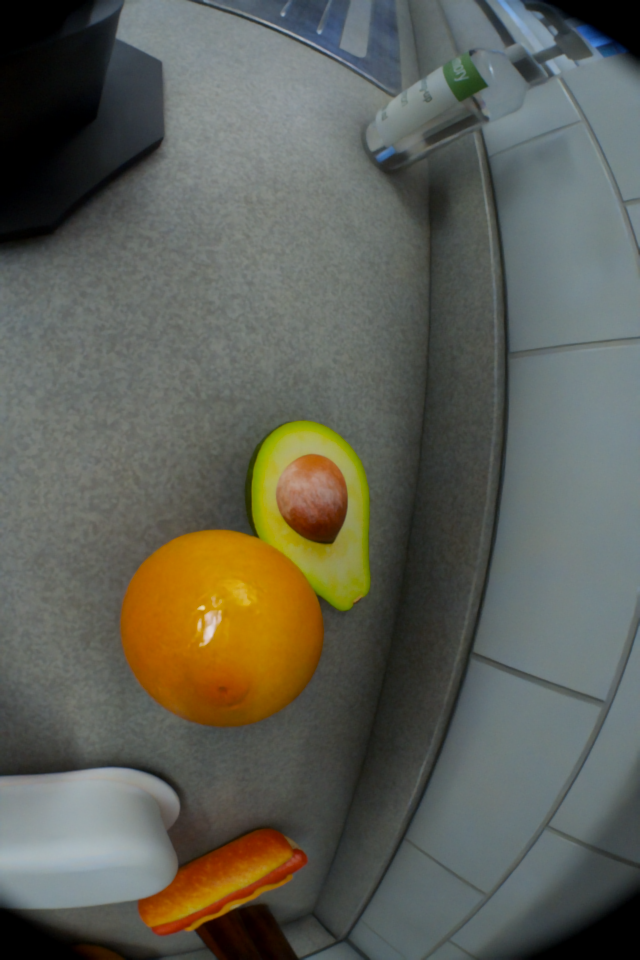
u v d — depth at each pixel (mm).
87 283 138
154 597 113
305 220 199
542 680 169
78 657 145
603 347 160
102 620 153
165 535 169
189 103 145
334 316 215
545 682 167
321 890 258
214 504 182
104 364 148
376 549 244
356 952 186
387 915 188
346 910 218
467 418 229
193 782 178
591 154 141
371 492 238
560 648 165
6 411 125
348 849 246
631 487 146
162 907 125
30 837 81
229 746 192
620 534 148
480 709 198
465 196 230
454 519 231
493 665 199
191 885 144
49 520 139
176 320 165
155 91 125
